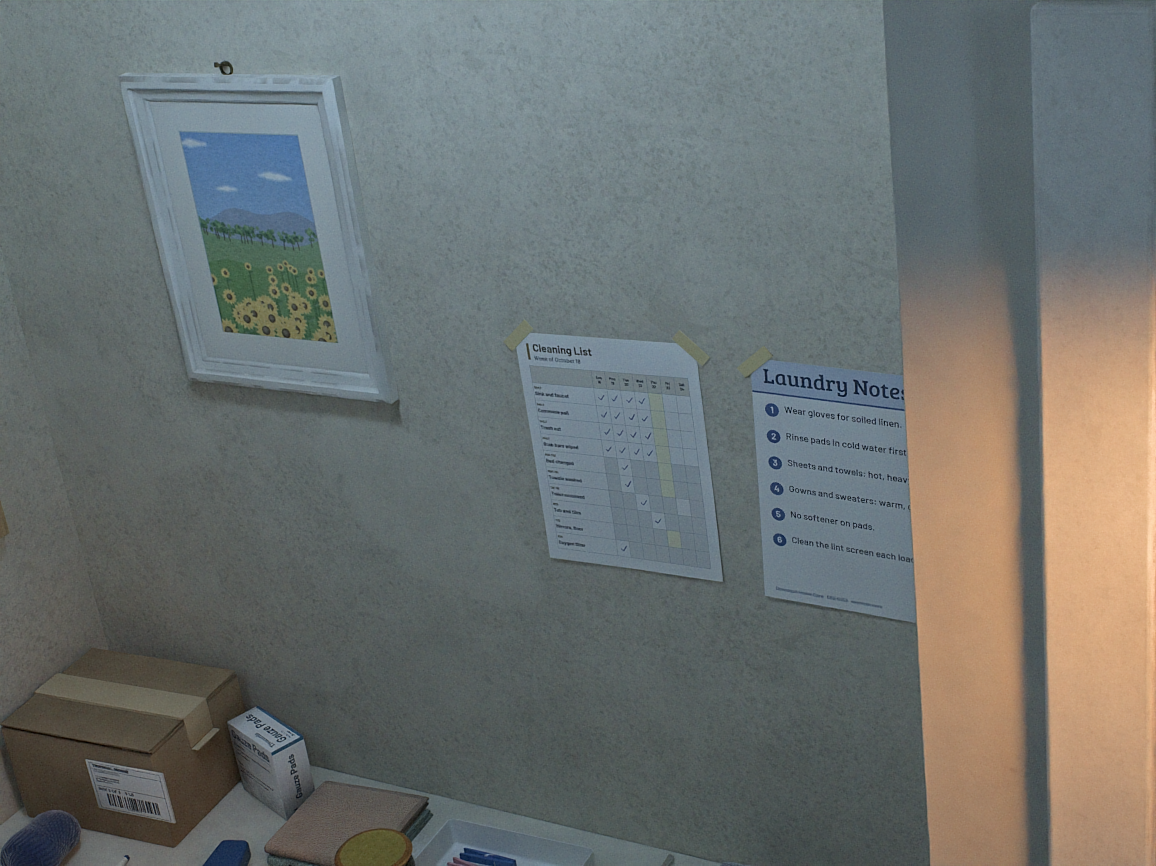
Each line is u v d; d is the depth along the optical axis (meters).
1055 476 0.906
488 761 2.258
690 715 2.063
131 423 2.311
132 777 2.261
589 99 1.783
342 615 2.273
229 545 2.320
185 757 2.296
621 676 2.089
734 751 2.054
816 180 1.702
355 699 2.329
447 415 2.048
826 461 1.828
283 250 2.052
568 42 1.768
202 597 2.389
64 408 2.362
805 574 1.899
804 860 2.073
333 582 2.255
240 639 2.388
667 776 2.121
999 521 0.949
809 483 1.850
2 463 2.329
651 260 1.828
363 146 1.943
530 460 2.017
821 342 1.774
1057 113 0.828
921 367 0.933
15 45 2.127
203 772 2.332
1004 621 0.973
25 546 2.379
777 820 2.067
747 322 1.805
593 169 1.816
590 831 2.223
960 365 0.921
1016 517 0.943
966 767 1.027
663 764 2.116
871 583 1.864
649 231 1.815
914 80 0.869
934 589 0.986
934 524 0.969
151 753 2.239
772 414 1.836
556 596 2.085
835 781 2.001
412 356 2.036
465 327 1.981
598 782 2.180
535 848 2.167
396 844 2.071
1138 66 0.801
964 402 0.929
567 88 1.790
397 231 1.970
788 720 1.997
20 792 2.377
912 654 1.879
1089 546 0.914
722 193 1.756
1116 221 0.836
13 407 2.336
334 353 2.081
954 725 1.018
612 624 2.062
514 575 2.103
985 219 0.881
